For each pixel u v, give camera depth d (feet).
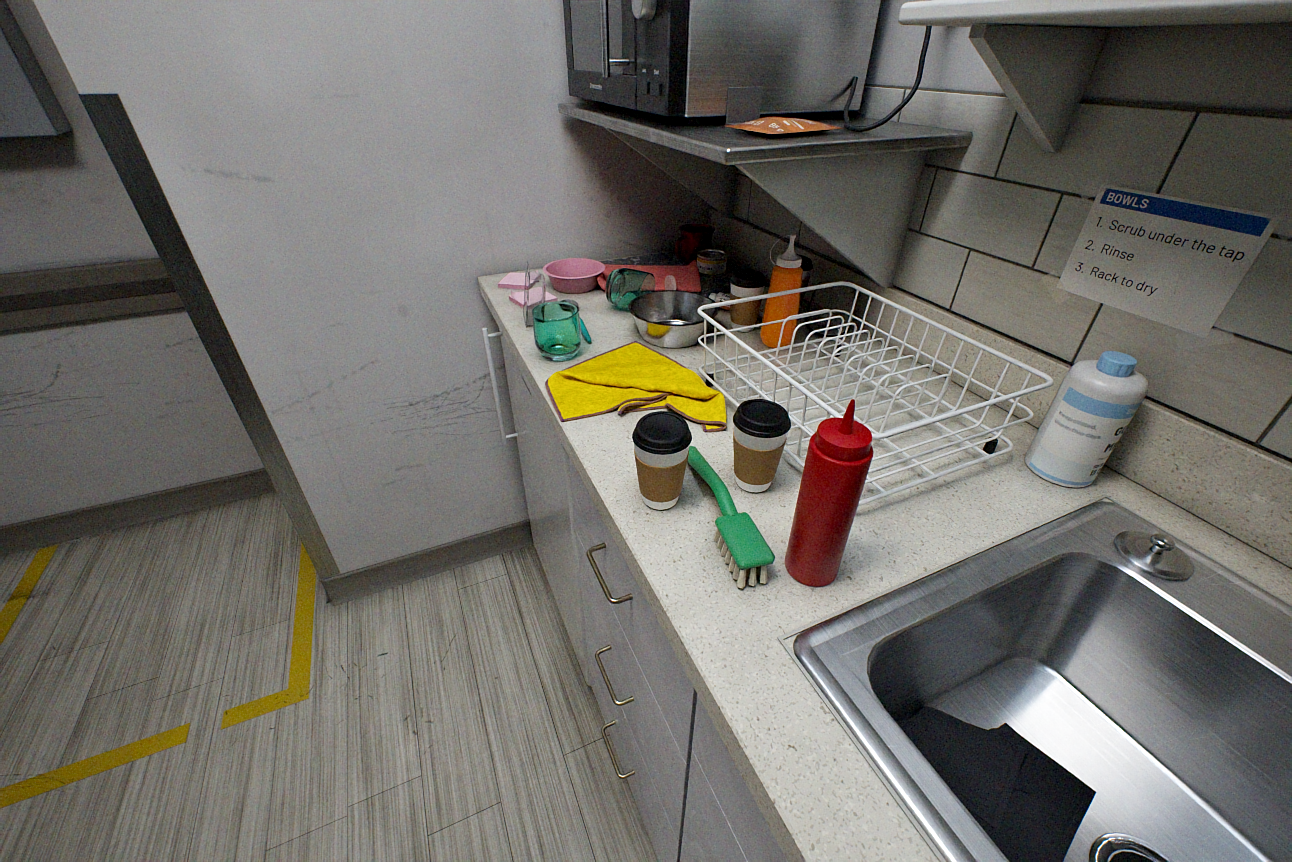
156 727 4.352
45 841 3.724
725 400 2.793
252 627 5.105
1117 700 1.987
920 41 2.748
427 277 4.153
